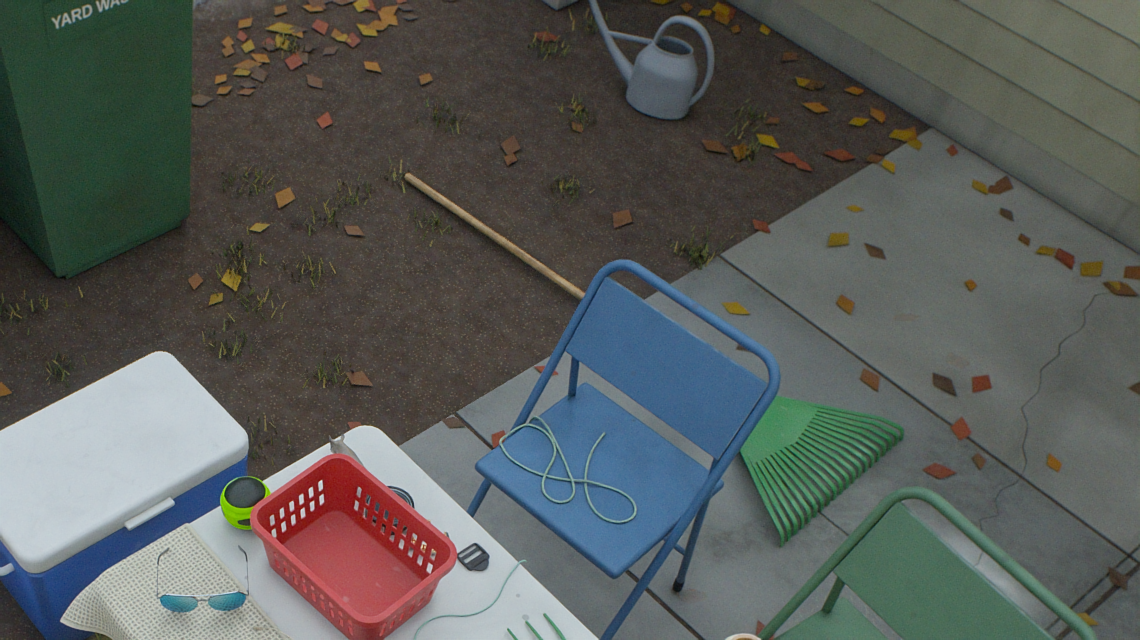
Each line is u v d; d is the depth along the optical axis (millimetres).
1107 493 3127
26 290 3427
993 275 3572
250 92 3952
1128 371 3371
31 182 3136
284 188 3702
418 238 3595
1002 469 3161
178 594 1978
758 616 2887
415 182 3697
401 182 3734
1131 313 3500
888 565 2150
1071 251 3641
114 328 3355
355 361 3313
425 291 3472
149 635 1932
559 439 2589
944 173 3828
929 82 3890
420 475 2133
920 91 3929
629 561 2418
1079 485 3139
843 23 4020
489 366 3317
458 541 2057
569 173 3781
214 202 3657
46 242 3319
